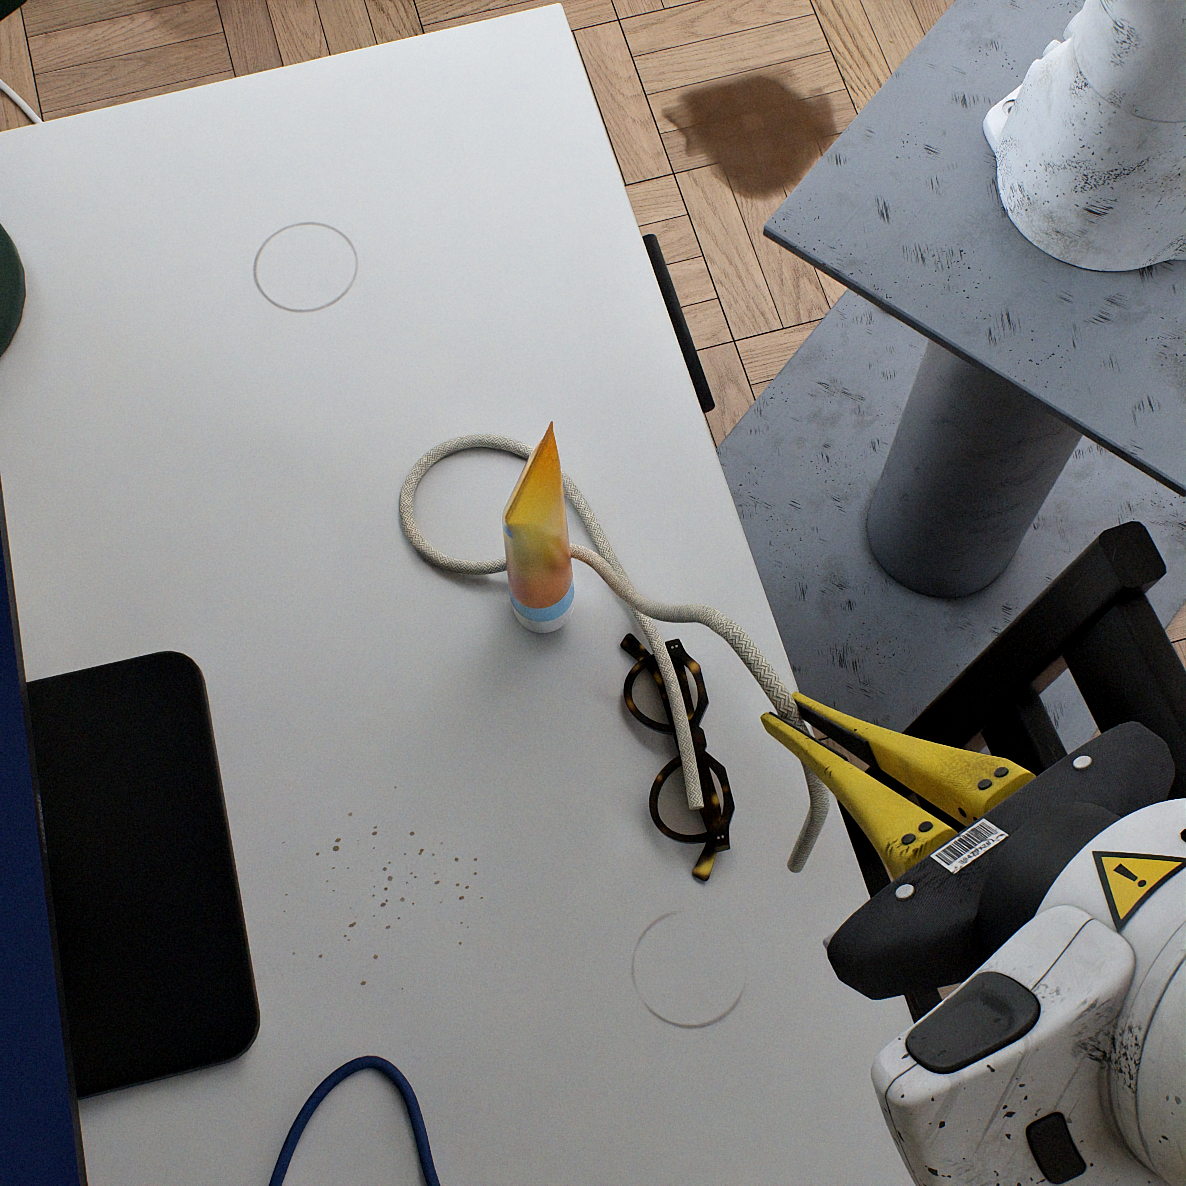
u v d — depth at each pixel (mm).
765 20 1978
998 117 1170
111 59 1967
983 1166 397
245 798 872
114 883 842
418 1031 826
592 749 879
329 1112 813
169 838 850
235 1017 816
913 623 1679
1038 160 1106
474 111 1033
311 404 958
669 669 874
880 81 1943
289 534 928
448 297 983
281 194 1011
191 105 1037
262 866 858
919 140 1175
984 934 460
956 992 409
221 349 972
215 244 999
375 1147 806
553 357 967
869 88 1939
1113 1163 402
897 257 1140
